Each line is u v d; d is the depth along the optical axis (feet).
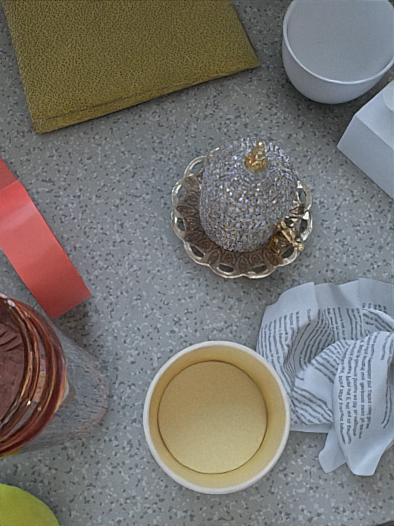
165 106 1.602
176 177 1.549
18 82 1.616
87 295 1.305
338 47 1.621
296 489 1.352
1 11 1.674
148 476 1.356
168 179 1.547
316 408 1.344
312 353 1.409
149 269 1.483
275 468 1.364
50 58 1.594
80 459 1.364
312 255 1.498
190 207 1.494
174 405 1.365
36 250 1.189
